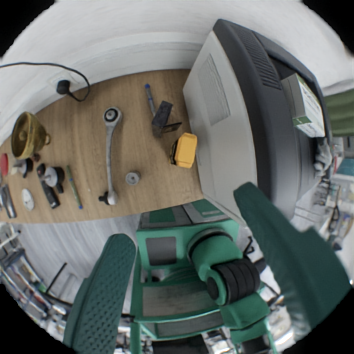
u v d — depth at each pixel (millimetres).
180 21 129
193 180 354
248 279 186
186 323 321
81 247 1021
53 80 133
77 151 282
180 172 344
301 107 104
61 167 273
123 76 284
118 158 309
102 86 275
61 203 280
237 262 247
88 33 92
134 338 92
